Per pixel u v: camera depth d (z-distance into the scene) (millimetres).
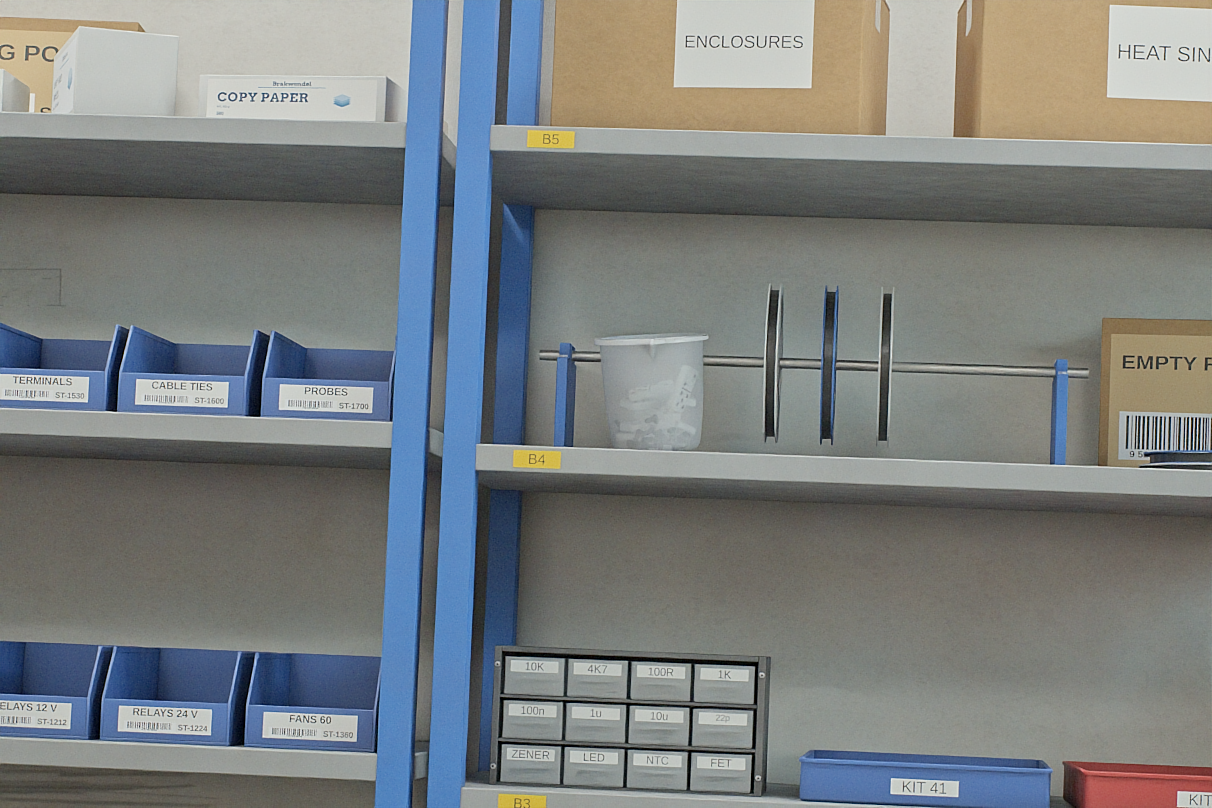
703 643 3734
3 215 3848
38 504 3817
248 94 3408
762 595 3733
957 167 3319
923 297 3744
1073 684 3693
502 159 3395
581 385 3771
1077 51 3365
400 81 3819
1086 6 3368
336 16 3832
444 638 3299
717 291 3766
